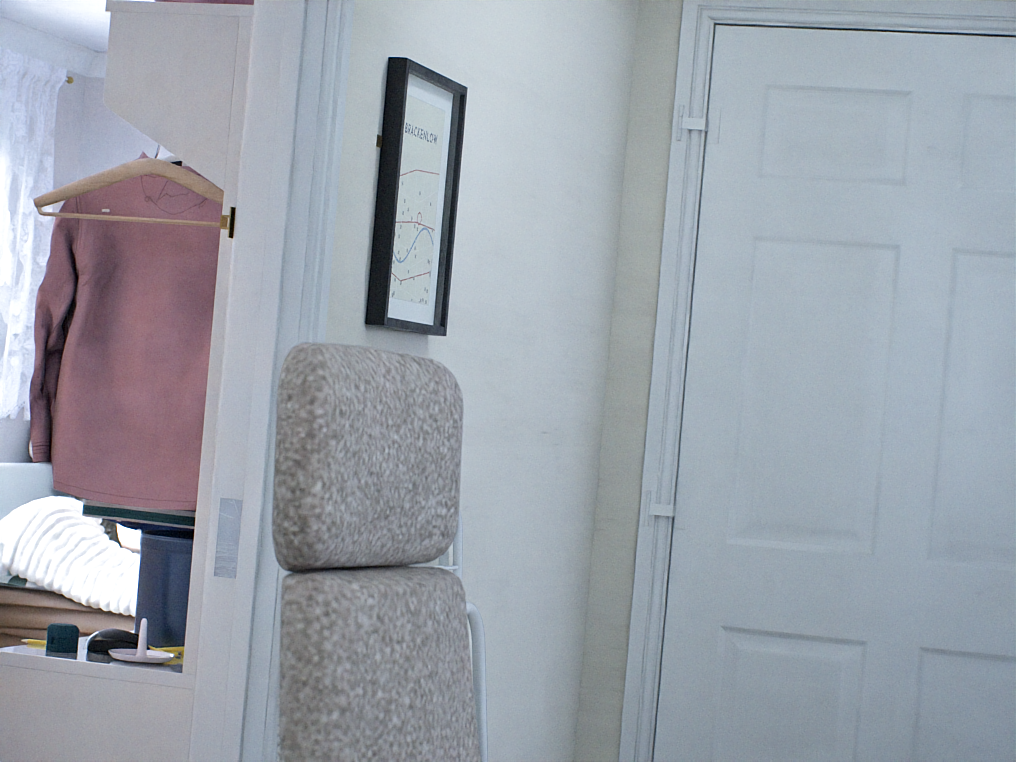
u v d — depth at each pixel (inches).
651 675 200.02
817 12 198.33
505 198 172.45
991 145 194.55
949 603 194.13
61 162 334.58
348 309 144.96
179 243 156.85
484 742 162.28
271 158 138.55
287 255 138.06
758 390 199.17
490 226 169.68
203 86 148.62
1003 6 193.89
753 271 199.68
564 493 192.99
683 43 201.06
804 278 198.37
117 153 337.70
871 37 197.50
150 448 156.74
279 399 78.30
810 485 197.62
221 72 148.33
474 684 162.53
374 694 79.04
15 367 326.78
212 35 148.58
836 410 197.25
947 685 193.98
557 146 183.70
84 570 294.52
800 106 199.02
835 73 198.21
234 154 147.89
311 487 77.73
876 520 196.05
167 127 149.19
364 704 78.56
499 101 169.43
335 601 77.99
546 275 183.57
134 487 156.65
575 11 185.48
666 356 200.51
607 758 201.35
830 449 197.27
